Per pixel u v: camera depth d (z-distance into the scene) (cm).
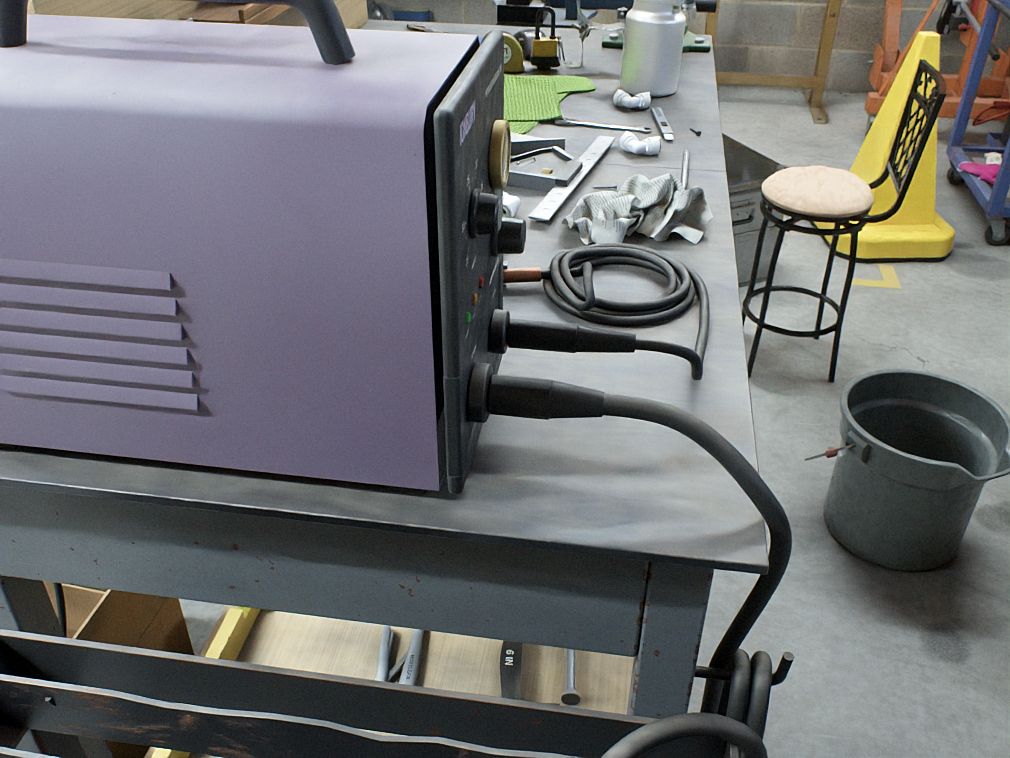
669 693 80.0
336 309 61.3
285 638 144.7
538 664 140.9
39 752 74.8
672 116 144.8
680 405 80.6
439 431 74.5
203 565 80.1
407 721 70.4
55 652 72.5
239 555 78.7
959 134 346.2
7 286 64.4
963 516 180.6
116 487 71.2
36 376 68.8
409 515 68.8
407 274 58.9
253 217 58.3
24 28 63.7
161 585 82.5
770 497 67.2
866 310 275.6
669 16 146.0
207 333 64.0
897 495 177.6
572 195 118.7
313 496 70.4
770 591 73.2
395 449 67.3
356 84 57.1
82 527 79.8
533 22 195.9
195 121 55.3
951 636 173.8
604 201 108.9
